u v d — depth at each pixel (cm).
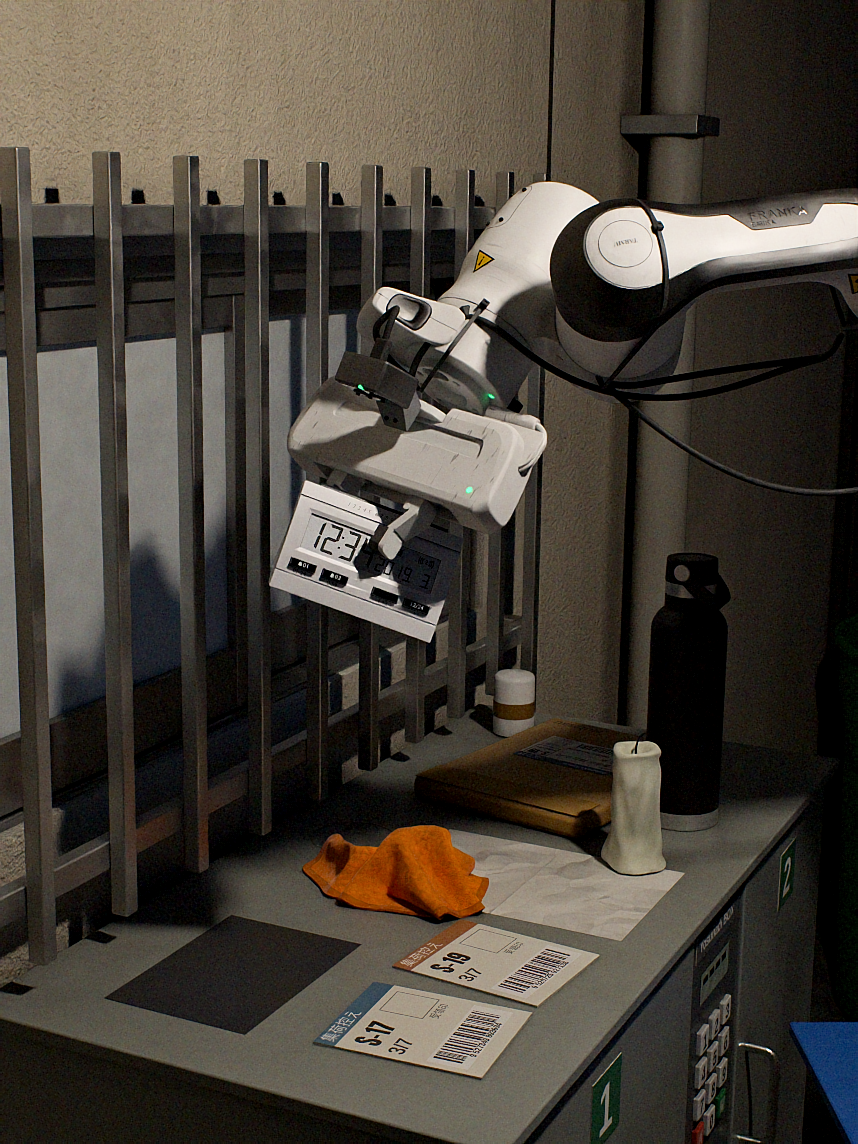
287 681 178.8
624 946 142.4
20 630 125.7
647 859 157.5
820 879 395.3
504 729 197.0
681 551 248.7
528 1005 131.7
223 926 145.2
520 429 125.0
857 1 348.1
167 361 153.2
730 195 285.6
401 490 125.8
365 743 175.9
